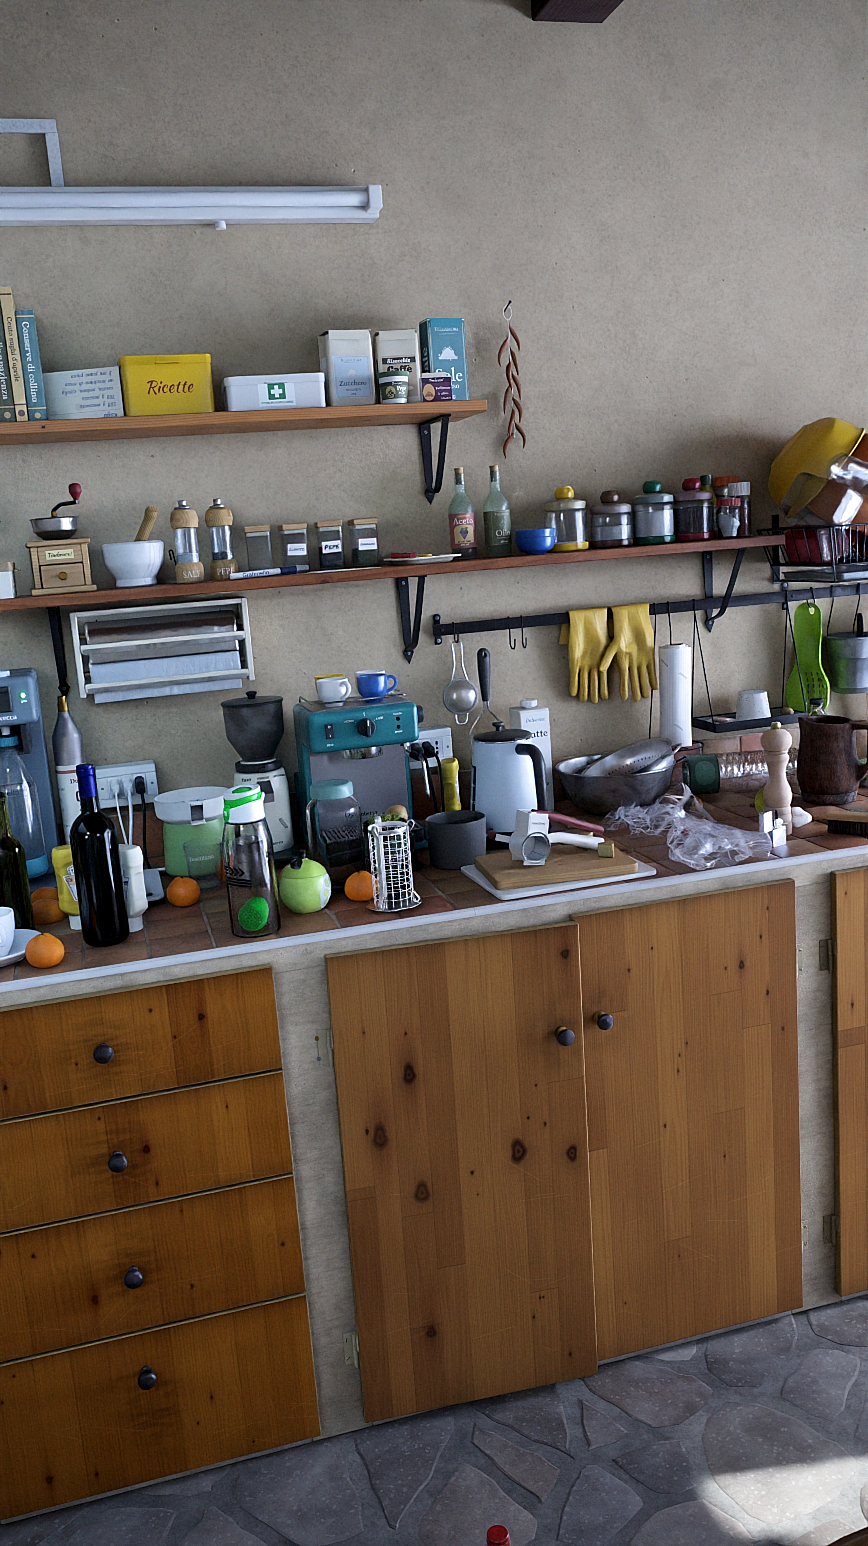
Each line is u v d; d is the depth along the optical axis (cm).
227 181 239.8
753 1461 200.1
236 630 248.7
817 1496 192.0
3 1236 188.9
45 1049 186.0
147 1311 197.4
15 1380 193.2
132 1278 192.2
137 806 254.9
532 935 202.9
